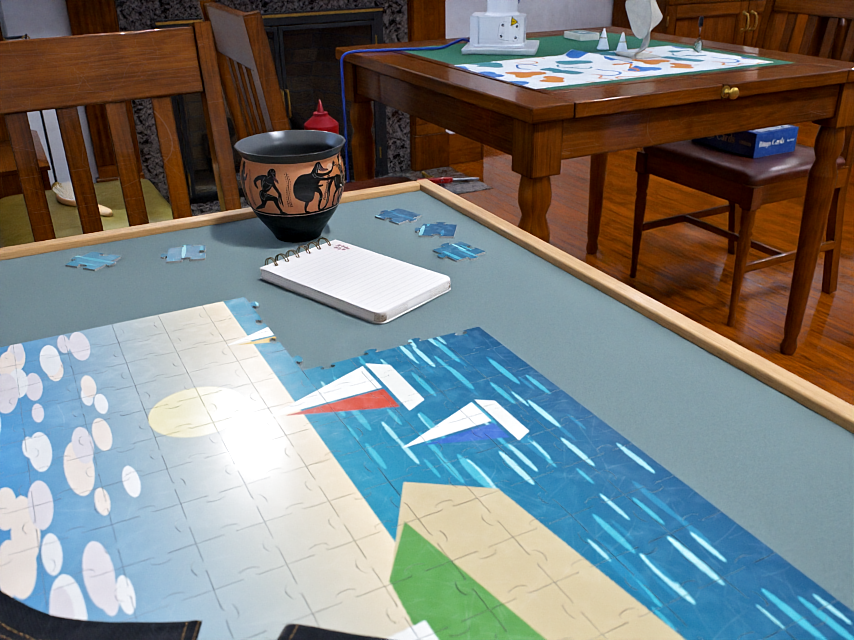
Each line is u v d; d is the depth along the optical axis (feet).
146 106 10.570
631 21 6.623
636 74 5.784
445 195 2.921
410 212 2.813
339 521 1.356
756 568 1.242
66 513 1.380
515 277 2.300
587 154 5.216
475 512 1.372
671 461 1.505
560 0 14.764
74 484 1.453
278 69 11.060
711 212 8.985
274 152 2.646
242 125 6.277
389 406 1.679
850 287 8.497
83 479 1.466
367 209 2.869
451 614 1.169
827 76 5.869
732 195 7.312
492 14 6.782
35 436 1.593
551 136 4.990
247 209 2.808
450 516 1.364
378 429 1.603
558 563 1.259
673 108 5.406
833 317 7.856
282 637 1.122
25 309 2.148
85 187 4.241
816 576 1.233
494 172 12.602
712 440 1.564
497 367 1.821
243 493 1.426
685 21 14.340
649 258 9.298
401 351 1.895
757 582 1.216
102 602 1.196
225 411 1.669
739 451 1.530
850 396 6.543
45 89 4.033
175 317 2.076
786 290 8.447
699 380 1.771
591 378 1.785
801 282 6.856
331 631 1.130
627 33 7.993
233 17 5.078
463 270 2.352
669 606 1.176
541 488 1.428
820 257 9.267
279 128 5.113
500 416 1.640
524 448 1.538
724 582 1.217
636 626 1.143
